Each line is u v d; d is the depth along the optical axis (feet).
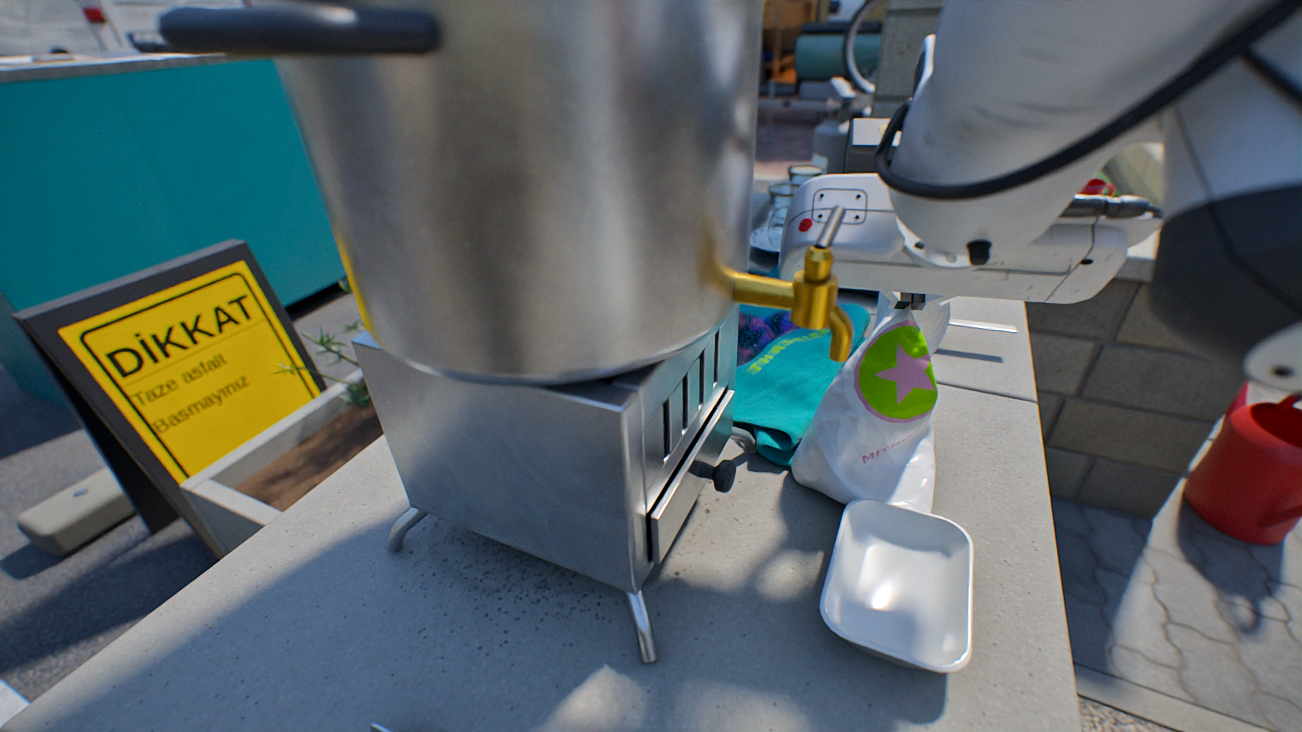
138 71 5.885
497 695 1.201
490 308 0.886
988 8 0.649
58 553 4.584
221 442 4.304
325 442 3.890
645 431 1.075
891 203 1.050
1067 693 1.150
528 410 1.071
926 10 3.482
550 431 1.074
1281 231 0.536
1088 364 4.084
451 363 0.962
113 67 5.707
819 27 15.854
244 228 7.075
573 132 0.760
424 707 1.186
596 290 0.887
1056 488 4.642
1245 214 0.567
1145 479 4.305
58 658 3.925
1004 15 0.636
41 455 5.764
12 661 3.928
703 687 1.195
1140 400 4.040
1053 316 4.012
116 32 22.023
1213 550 4.206
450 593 1.416
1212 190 0.613
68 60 5.601
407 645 1.304
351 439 3.905
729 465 1.360
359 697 1.210
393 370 1.198
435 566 1.487
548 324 0.901
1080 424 4.299
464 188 0.787
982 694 1.155
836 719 1.129
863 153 1.240
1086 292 1.196
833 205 1.177
